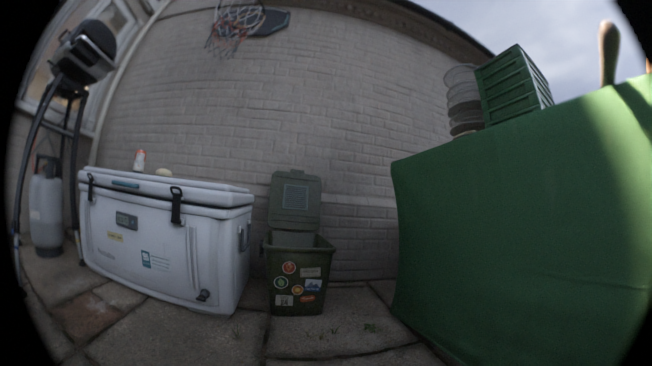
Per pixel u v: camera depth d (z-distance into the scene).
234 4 1.112
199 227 0.545
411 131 1.426
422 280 0.582
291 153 1.208
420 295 0.575
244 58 1.153
